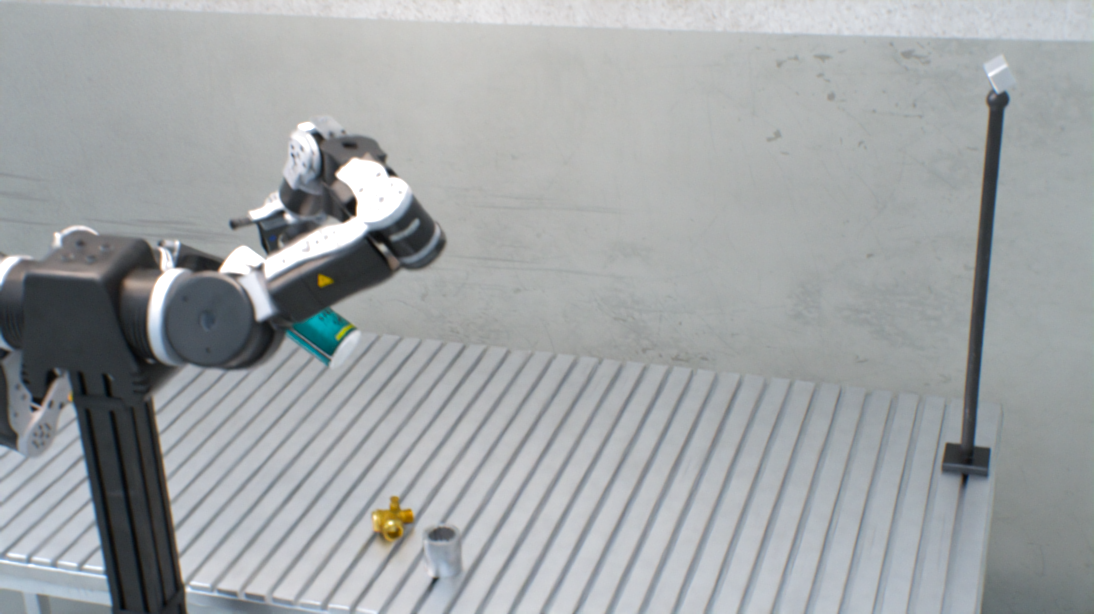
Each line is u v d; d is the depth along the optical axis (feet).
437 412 7.799
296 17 8.895
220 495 7.172
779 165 8.453
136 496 5.850
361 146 5.652
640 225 8.837
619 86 8.519
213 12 9.032
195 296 5.389
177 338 5.401
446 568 6.492
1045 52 7.821
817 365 8.898
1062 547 8.952
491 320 9.384
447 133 8.935
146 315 5.426
